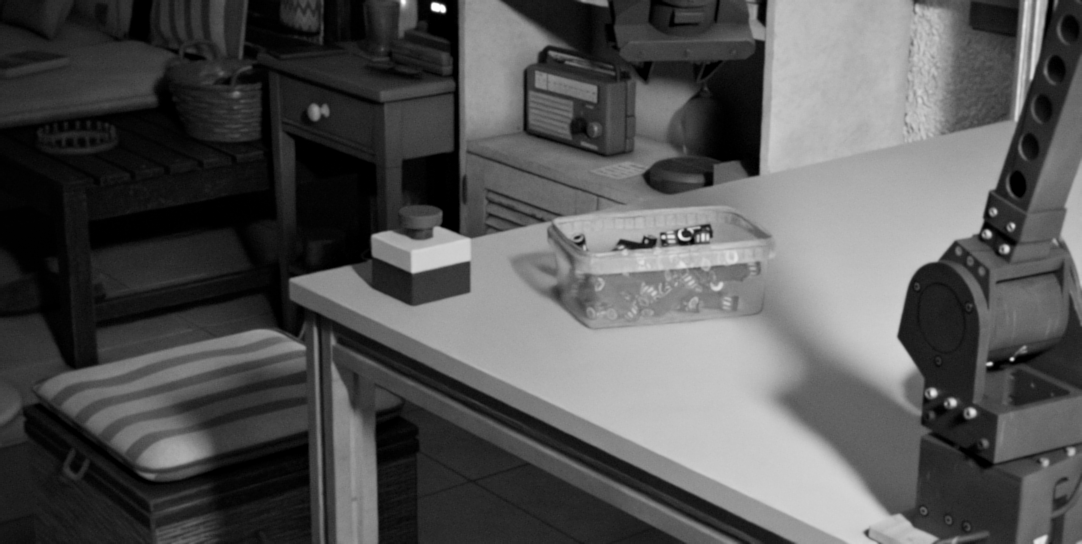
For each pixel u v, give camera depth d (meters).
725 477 1.326
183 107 3.861
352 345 1.730
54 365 3.691
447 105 3.466
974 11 2.779
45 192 3.631
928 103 2.926
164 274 4.266
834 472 1.337
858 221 1.969
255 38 4.318
